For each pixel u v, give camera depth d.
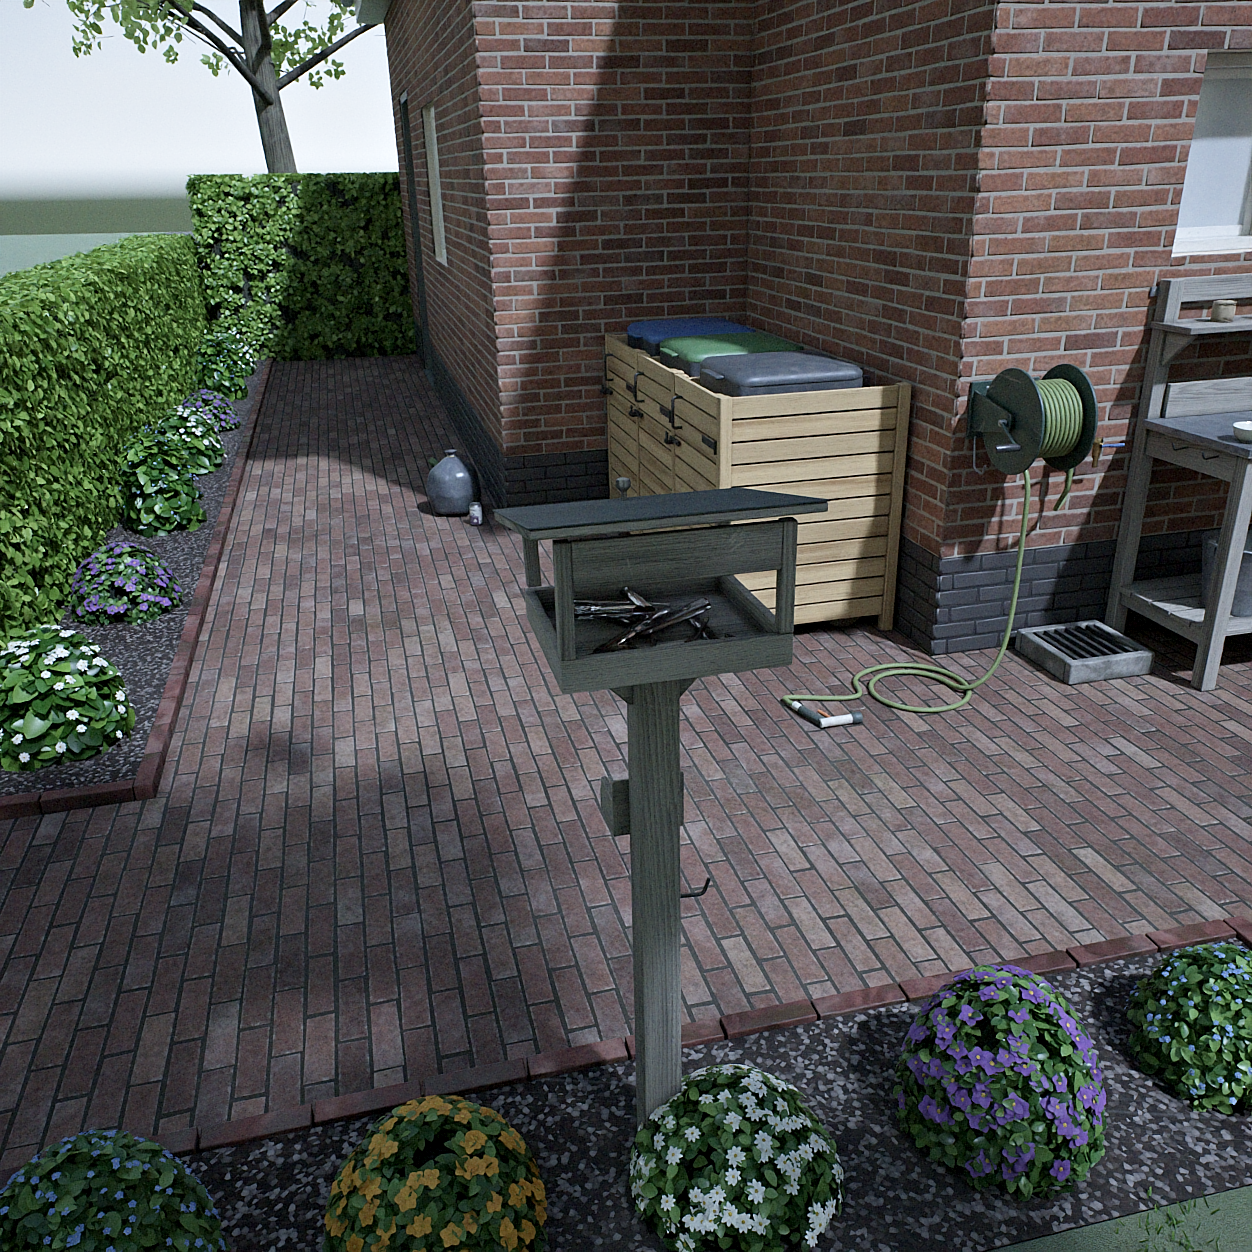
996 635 4.209
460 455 7.341
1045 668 4.029
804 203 4.819
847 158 4.378
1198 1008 2.195
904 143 3.946
